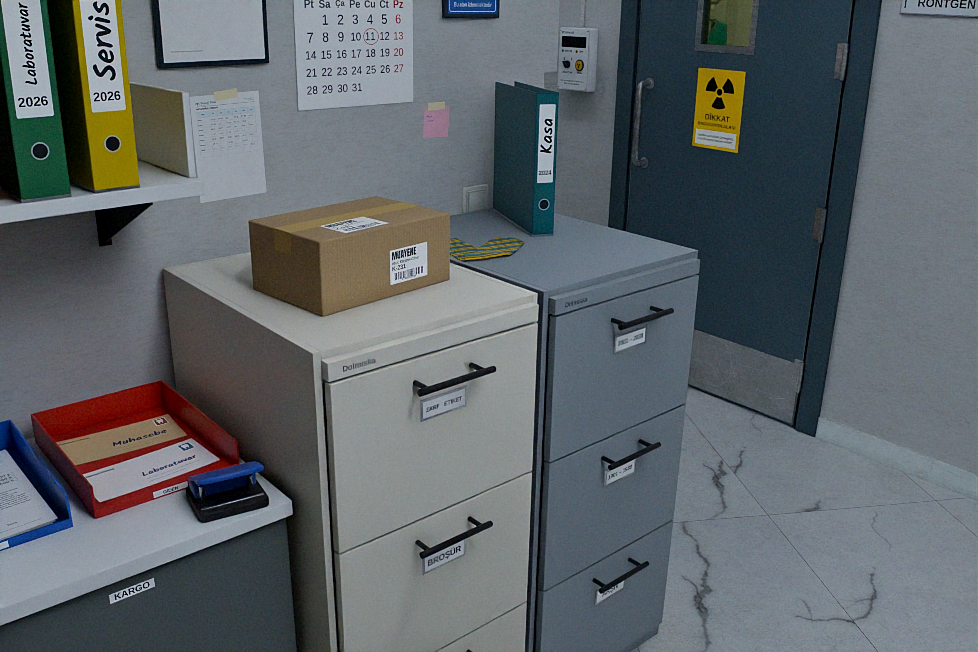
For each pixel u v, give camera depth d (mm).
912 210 2882
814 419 3312
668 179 3601
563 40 3800
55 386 1687
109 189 1367
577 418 1778
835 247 3100
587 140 3898
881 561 2583
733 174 3364
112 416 1727
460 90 2137
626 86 3647
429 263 1647
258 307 1534
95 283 1686
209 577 1424
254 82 1788
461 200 2233
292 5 1796
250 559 1468
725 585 2474
